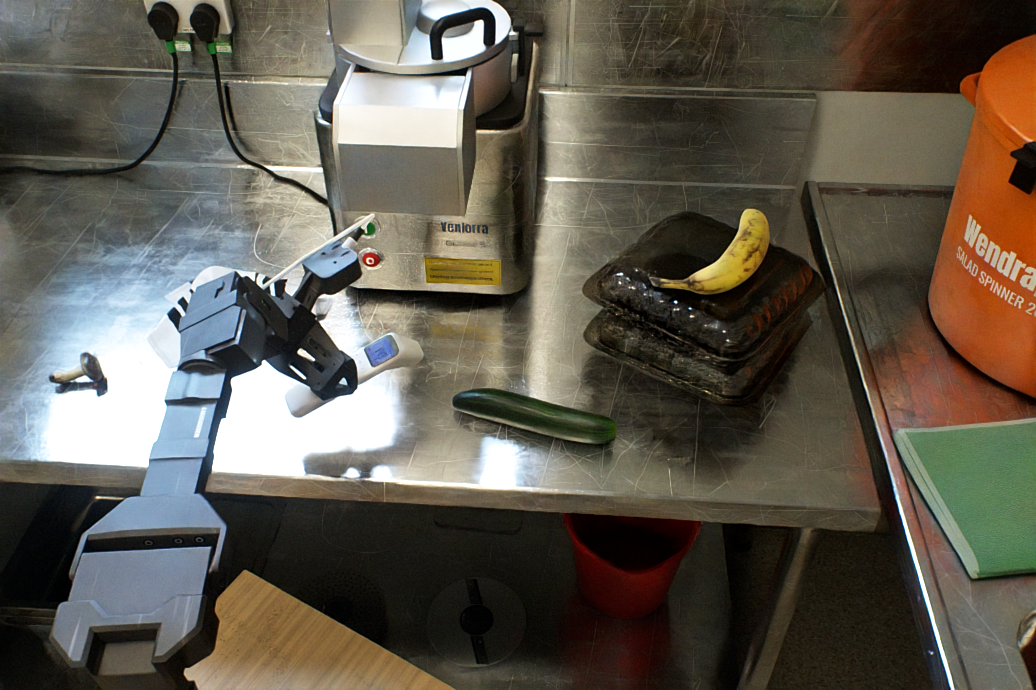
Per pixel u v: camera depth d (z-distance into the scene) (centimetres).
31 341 120.0
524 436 107.5
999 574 94.4
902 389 113.9
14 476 107.0
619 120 139.7
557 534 179.6
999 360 112.3
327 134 109.4
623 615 164.9
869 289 128.1
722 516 102.2
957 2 126.7
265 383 114.1
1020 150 94.7
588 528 172.4
